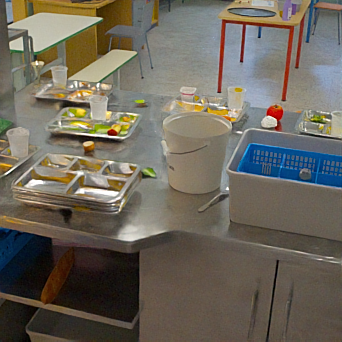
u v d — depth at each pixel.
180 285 1.752
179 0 9.430
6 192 1.796
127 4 6.135
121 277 2.004
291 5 4.933
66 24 4.862
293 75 5.967
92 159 1.856
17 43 4.287
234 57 6.505
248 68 6.143
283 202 1.585
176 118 1.873
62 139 2.164
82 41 5.422
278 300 1.671
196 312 1.779
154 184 1.868
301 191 1.551
